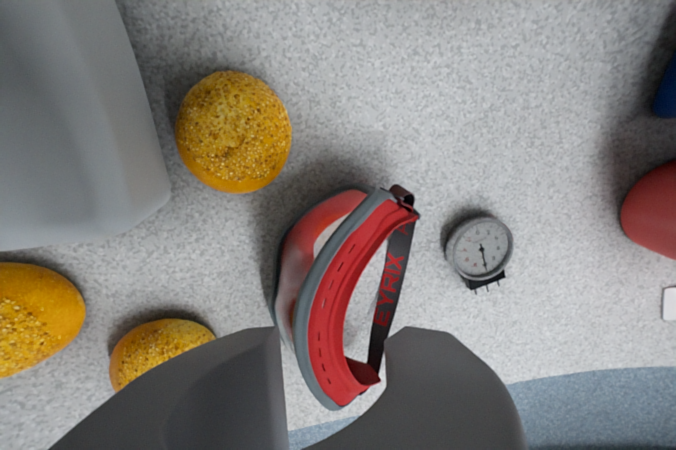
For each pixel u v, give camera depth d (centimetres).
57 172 15.8
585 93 28.5
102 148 16.2
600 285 34.0
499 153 28.8
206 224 26.7
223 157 22.4
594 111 29.1
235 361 9.6
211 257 27.5
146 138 20.7
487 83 27.1
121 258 26.5
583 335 35.4
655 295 35.1
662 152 30.9
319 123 26.0
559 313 34.3
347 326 31.1
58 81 15.1
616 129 29.8
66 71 15.2
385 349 9.9
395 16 24.8
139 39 22.9
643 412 169.2
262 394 10.8
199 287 28.0
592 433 169.9
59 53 15.0
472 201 29.6
